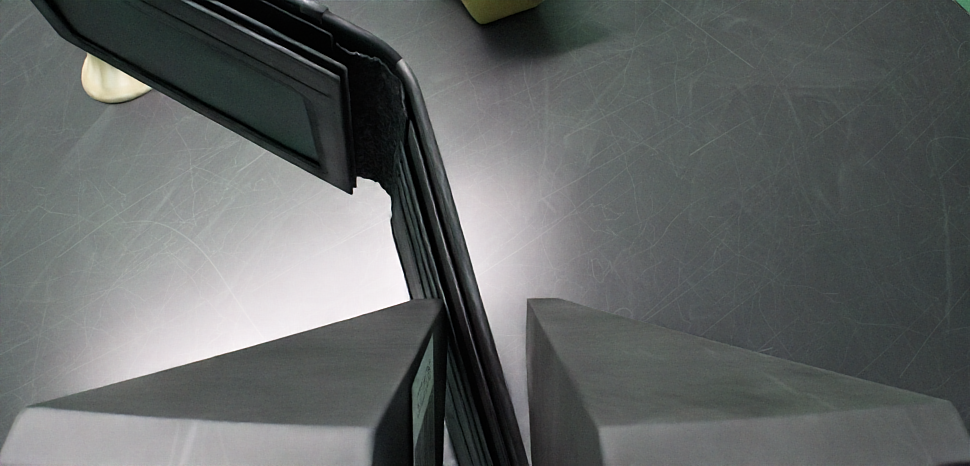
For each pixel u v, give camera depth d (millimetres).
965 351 445
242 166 551
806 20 606
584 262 497
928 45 588
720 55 588
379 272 500
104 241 521
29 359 473
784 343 458
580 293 485
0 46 641
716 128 550
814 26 602
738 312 472
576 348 81
